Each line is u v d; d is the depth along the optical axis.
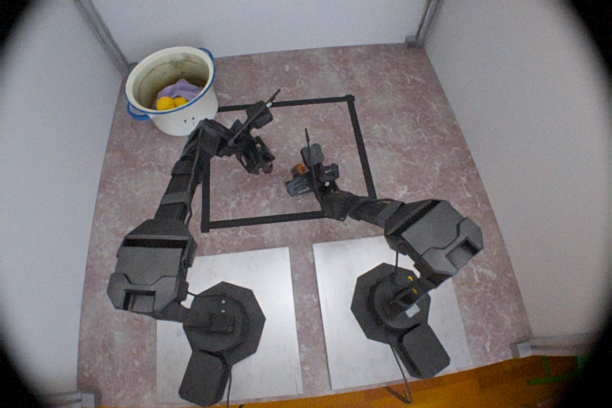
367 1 0.995
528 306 0.733
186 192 0.447
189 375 0.643
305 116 1.022
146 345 0.725
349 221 0.861
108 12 0.899
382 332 0.719
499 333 0.723
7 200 0.558
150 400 0.670
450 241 0.377
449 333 0.721
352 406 1.404
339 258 0.807
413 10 1.040
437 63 1.082
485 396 1.393
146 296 0.363
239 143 0.641
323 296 0.766
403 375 0.663
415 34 1.143
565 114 0.568
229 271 0.796
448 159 0.944
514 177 0.760
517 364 1.449
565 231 0.602
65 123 0.776
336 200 0.587
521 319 0.735
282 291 0.773
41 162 0.675
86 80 0.883
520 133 0.717
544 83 0.612
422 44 1.146
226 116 1.026
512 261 0.794
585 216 0.543
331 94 1.061
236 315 0.673
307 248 0.829
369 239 0.828
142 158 0.961
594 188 0.515
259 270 0.796
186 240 0.397
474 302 0.759
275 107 1.040
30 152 0.639
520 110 0.705
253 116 0.591
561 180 0.603
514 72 0.703
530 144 0.687
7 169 0.563
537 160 0.670
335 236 0.842
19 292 0.558
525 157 0.710
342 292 0.770
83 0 0.804
